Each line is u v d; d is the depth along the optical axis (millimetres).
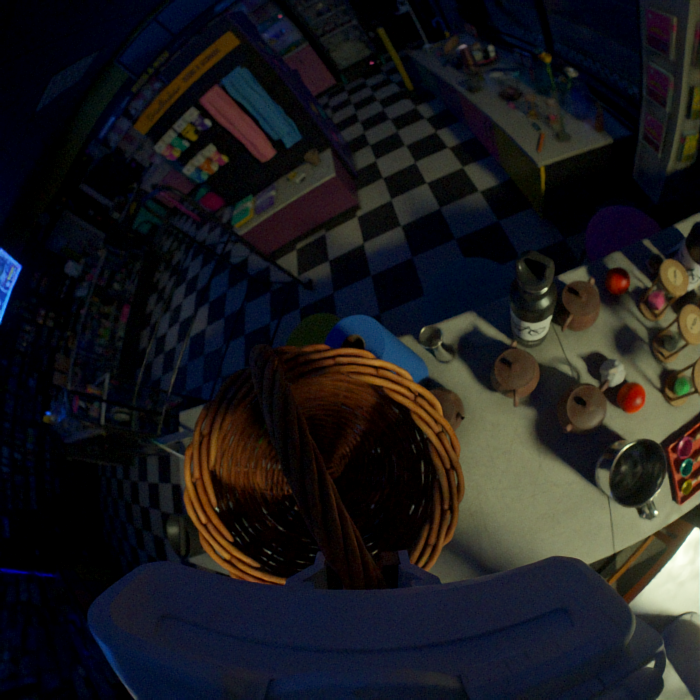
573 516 370
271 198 2133
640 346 414
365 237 2132
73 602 856
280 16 2518
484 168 1861
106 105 2955
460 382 574
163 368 2924
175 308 3260
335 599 82
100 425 964
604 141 975
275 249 2497
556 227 1469
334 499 118
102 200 4608
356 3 2732
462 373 579
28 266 2965
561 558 86
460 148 2038
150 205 4351
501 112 1336
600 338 463
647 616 152
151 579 69
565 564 80
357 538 114
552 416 463
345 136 2872
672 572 177
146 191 4310
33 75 743
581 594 56
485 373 556
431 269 1773
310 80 3428
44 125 1785
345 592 88
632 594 218
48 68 892
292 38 2868
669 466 300
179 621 52
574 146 1051
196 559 699
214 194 3381
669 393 344
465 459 511
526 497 429
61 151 3155
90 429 1463
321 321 1151
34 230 3123
